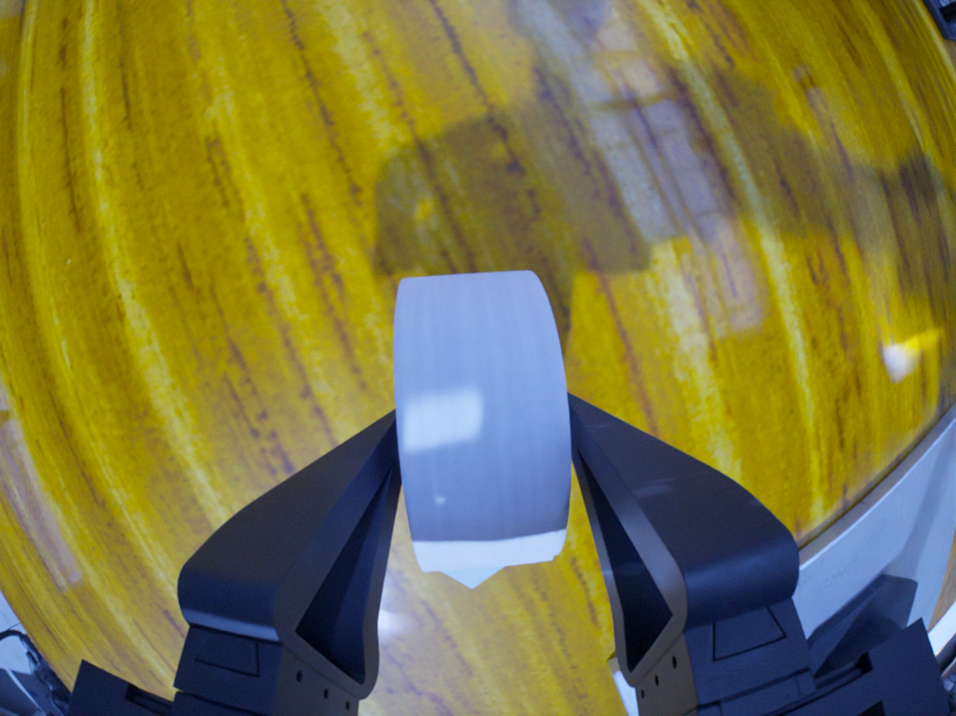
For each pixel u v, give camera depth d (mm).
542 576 212
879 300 206
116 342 188
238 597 55
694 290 199
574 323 198
